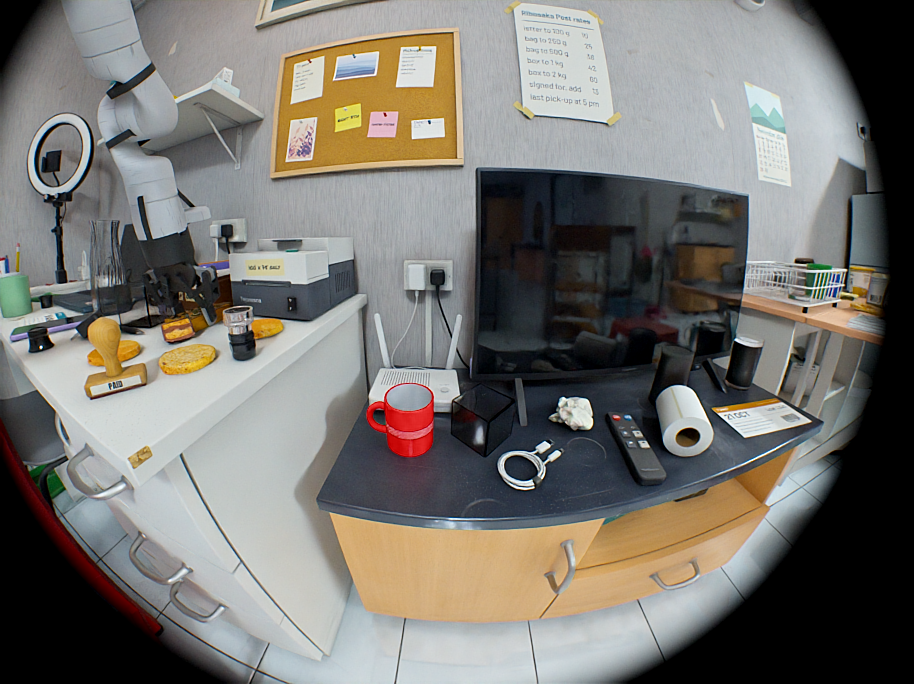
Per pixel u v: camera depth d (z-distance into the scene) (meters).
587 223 0.426
